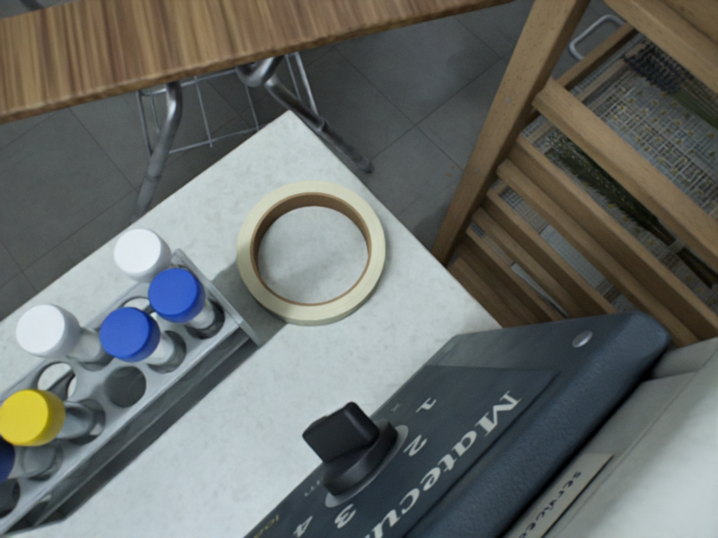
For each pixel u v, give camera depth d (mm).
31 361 338
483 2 655
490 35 1523
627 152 542
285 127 392
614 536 76
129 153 1395
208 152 1398
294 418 330
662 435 86
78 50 622
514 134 633
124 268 230
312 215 371
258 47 625
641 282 657
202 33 631
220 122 1426
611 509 80
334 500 183
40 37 628
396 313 350
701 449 79
